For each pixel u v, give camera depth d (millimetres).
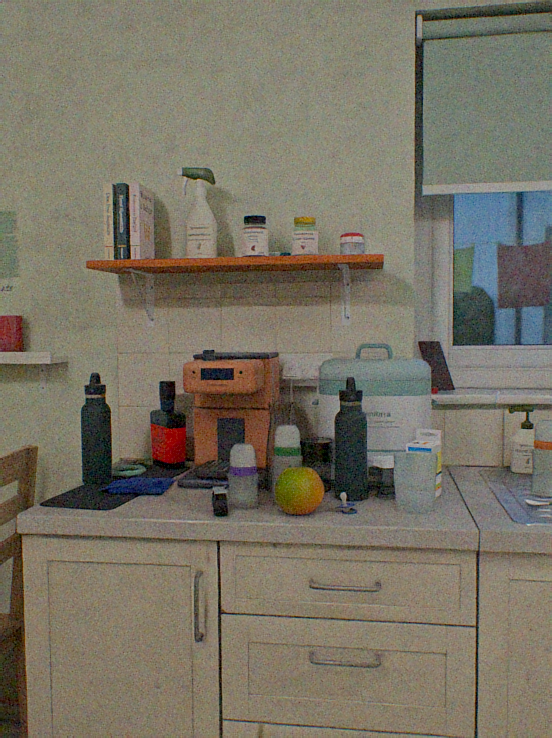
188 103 1932
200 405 1771
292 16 1877
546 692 1322
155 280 1976
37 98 1994
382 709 1364
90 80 1968
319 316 1908
